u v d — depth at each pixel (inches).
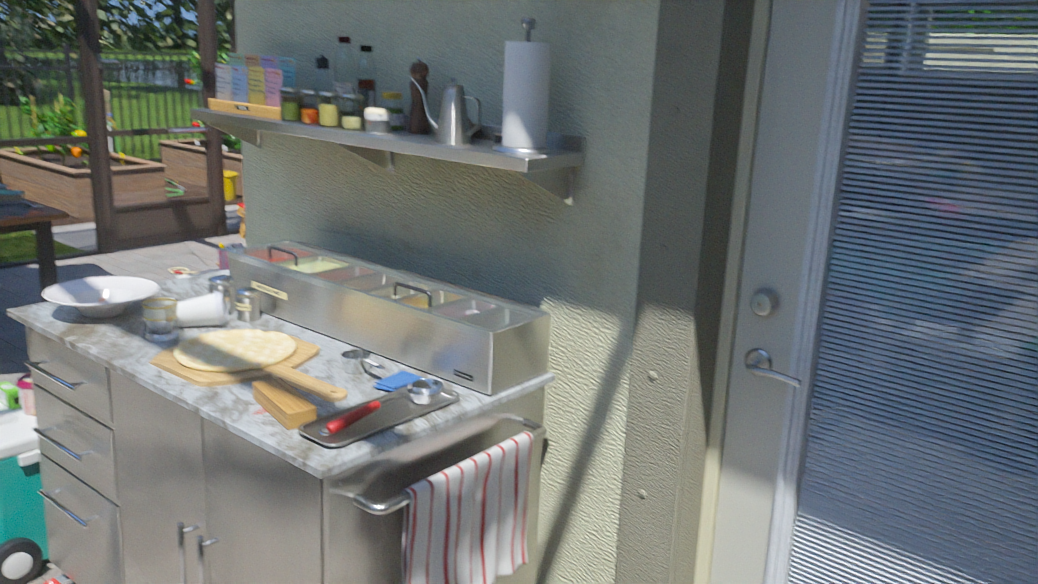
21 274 241.11
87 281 99.63
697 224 73.56
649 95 75.28
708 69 70.55
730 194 75.91
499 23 84.41
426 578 71.85
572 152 79.75
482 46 86.26
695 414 79.22
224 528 76.47
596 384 84.43
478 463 74.11
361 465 67.90
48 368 94.94
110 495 90.90
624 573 85.27
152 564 86.83
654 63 74.45
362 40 97.17
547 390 88.61
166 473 81.69
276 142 110.58
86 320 93.71
